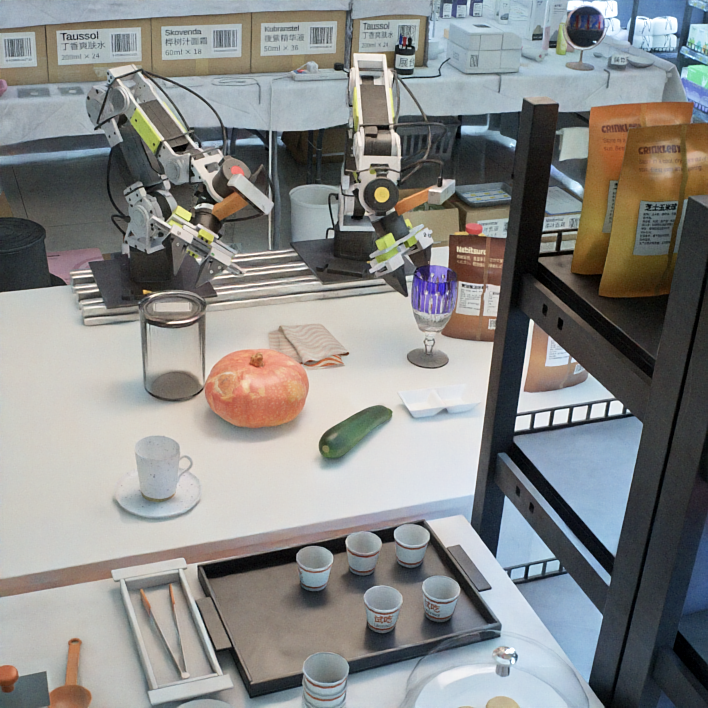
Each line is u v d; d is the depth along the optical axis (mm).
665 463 1229
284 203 5244
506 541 2419
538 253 1490
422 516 1852
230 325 2326
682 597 1264
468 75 4443
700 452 1162
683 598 1265
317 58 4347
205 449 1925
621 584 1338
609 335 1361
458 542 1646
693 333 1153
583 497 1521
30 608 1471
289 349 2224
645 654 1306
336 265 2475
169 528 1731
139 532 1718
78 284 2362
